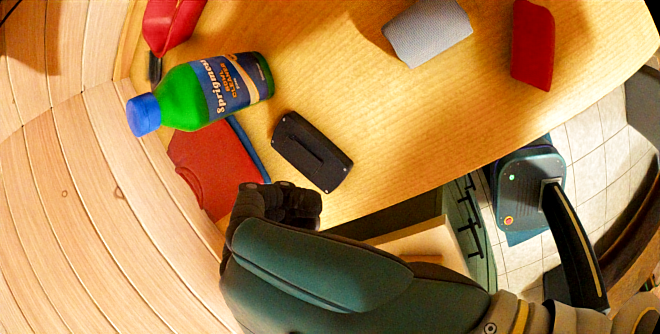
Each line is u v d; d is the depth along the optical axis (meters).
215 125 0.391
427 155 0.288
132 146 0.534
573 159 0.696
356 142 0.329
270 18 0.296
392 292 0.058
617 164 0.457
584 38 0.096
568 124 0.659
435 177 0.295
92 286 0.333
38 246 0.243
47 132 0.325
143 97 0.179
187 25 0.332
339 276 0.064
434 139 0.274
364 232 0.595
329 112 0.327
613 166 0.487
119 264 0.411
